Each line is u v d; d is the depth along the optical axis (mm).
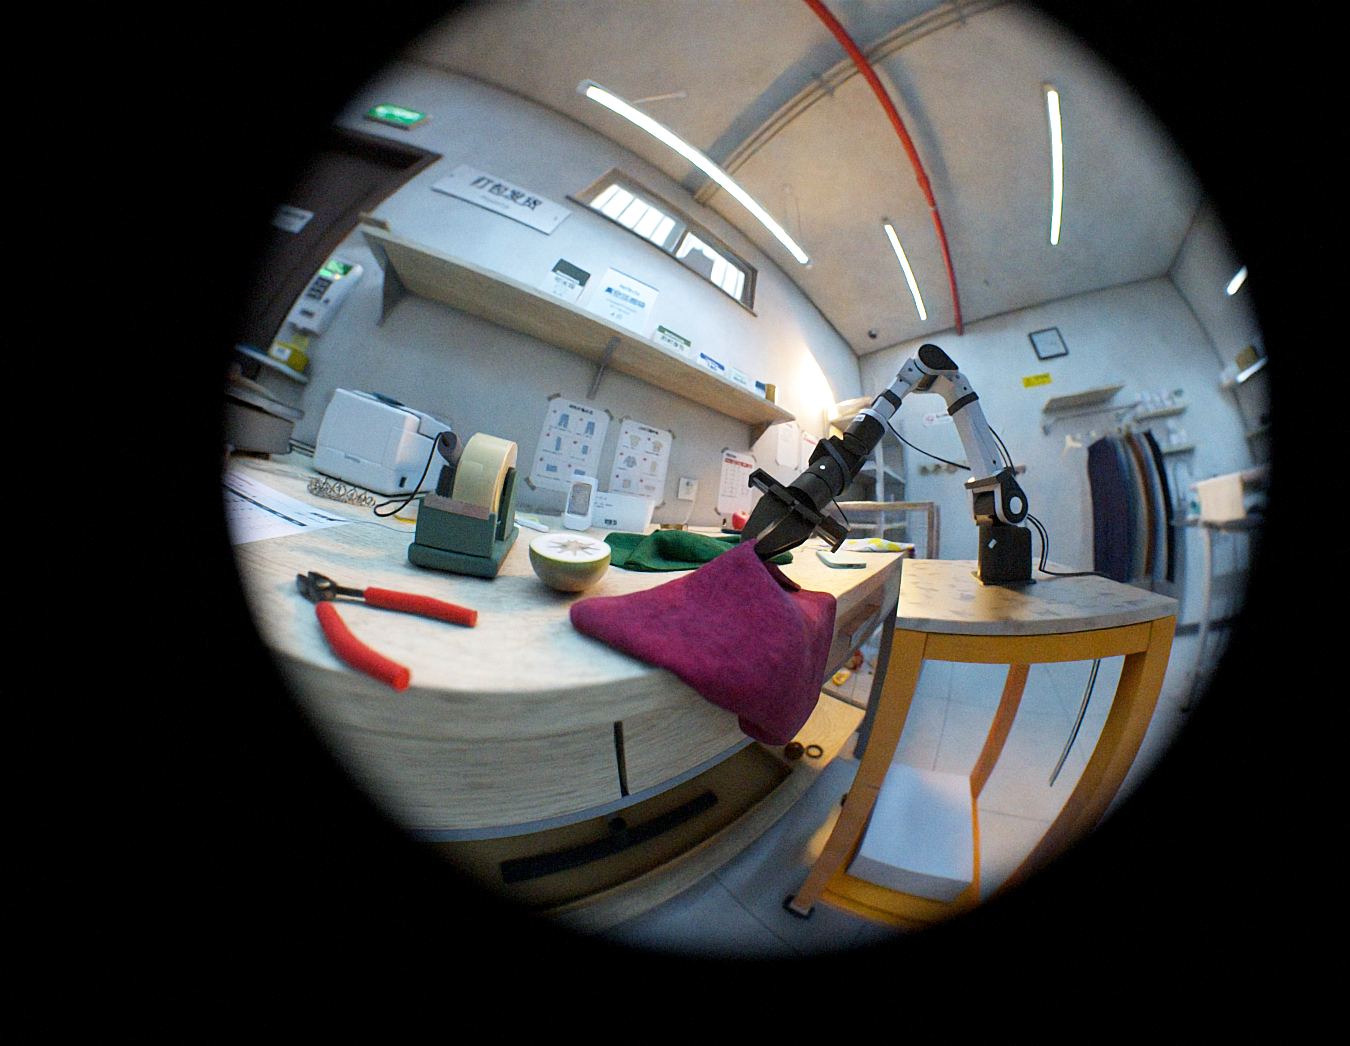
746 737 157
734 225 1452
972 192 774
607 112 581
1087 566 708
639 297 708
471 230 387
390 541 83
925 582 295
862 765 131
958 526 1636
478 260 431
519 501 530
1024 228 789
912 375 360
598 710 70
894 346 2522
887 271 1631
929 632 172
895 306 1979
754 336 1407
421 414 223
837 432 2033
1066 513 960
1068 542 889
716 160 973
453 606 67
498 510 185
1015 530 236
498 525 222
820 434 1800
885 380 2535
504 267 503
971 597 203
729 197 1232
